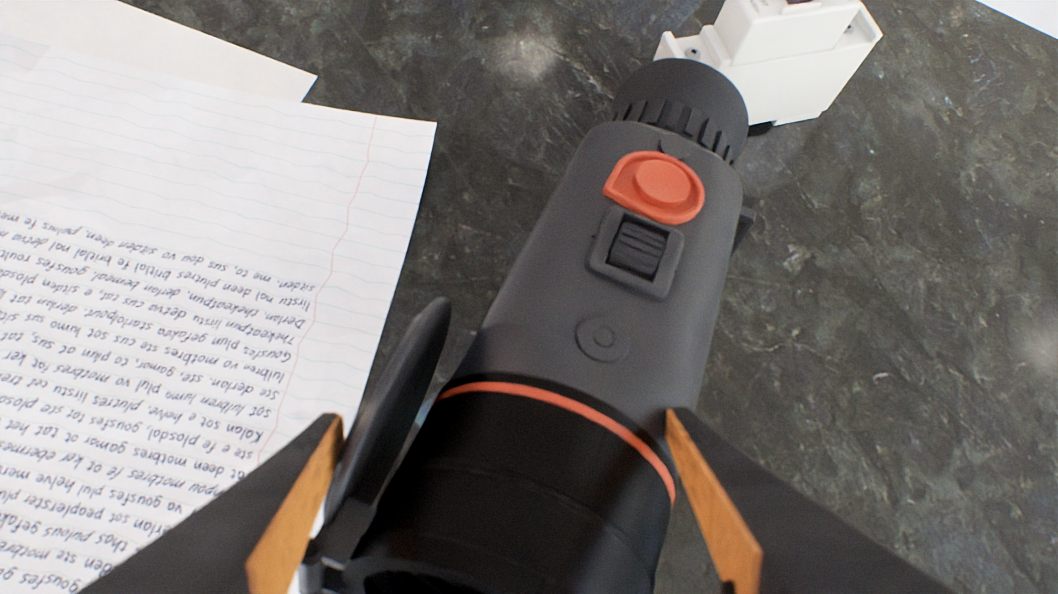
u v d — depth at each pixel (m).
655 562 0.173
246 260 0.267
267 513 0.127
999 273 0.314
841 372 0.284
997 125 0.351
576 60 0.331
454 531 0.151
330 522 0.167
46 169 0.270
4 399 0.236
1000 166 0.340
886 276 0.306
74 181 0.270
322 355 0.257
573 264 0.196
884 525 0.261
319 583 0.172
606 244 0.199
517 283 0.196
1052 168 0.344
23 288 0.251
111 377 0.243
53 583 0.217
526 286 0.193
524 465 0.160
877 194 0.323
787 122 0.331
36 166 0.270
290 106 0.295
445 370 0.262
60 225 0.262
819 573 0.108
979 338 0.299
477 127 0.308
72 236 0.261
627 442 0.171
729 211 0.227
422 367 0.197
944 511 0.266
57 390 0.239
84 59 0.293
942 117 0.348
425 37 0.324
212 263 0.265
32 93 0.283
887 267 0.308
